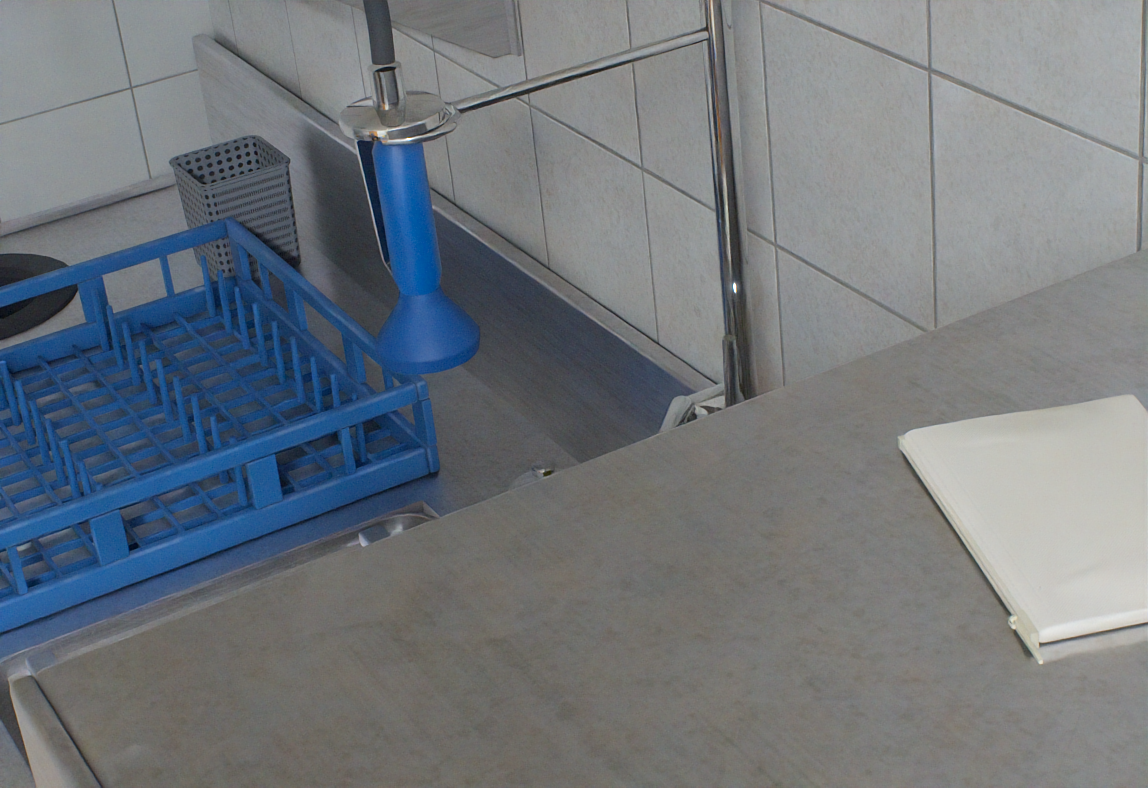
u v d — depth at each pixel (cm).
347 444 202.8
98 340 239.8
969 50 139.4
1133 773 68.3
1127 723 70.4
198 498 207.2
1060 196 136.0
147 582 197.0
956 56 140.8
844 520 82.6
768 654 75.7
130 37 272.0
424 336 143.1
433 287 143.3
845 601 78.0
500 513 85.6
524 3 194.7
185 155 251.3
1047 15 131.4
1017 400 89.2
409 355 143.1
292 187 257.8
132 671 78.6
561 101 194.5
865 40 149.3
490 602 80.2
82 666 79.2
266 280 238.2
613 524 84.0
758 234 170.9
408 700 75.4
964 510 81.2
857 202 156.8
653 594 79.6
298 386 220.5
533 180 205.3
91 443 221.0
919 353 93.6
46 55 267.5
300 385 220.5
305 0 244.0
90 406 228.1
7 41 264.4
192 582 196.2
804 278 166.9
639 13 176.4
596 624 78.3
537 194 205.5
